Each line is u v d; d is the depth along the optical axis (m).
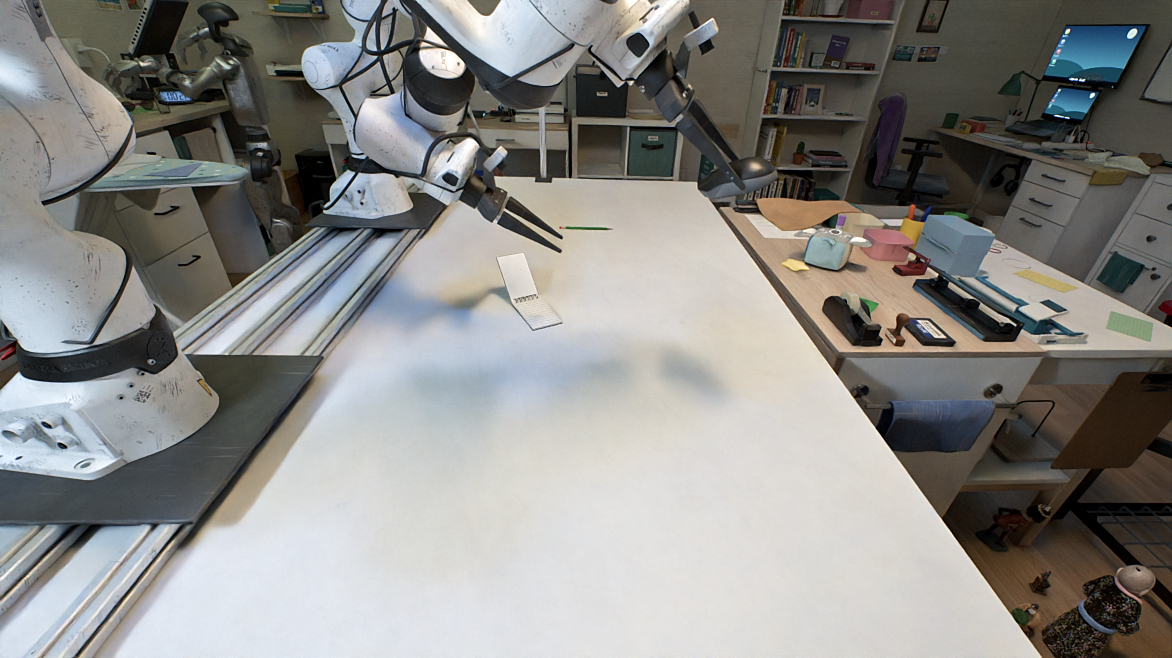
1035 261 1.461
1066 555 1.457
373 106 0.734
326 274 0.998
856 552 0.529
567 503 0.570
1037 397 2.107
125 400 0.535
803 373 0.806
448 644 0.436
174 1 2.341
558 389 0.748
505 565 0.502
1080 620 1.159
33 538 0.476
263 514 0.543
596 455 0.635
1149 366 1.133
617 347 0.852
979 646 0.451
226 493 0.565
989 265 1.422
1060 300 1.242
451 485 0.586
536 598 0.474
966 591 0.495
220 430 0.599
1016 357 1.000
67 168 0.462
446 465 0.612
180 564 0.490
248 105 2.231
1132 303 2.623
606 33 0.556
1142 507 1.509
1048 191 2.849
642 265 1.153
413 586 0.480
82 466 0.538
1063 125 3.172
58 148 0.447
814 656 0.438
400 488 0.579
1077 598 1.344
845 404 0.742
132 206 1.915
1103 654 1.222
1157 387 1.123
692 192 1.693
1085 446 1.241
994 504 1.609
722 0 3.307
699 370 0.803
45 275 0.454
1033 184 2.941
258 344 0.798
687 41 0.563
